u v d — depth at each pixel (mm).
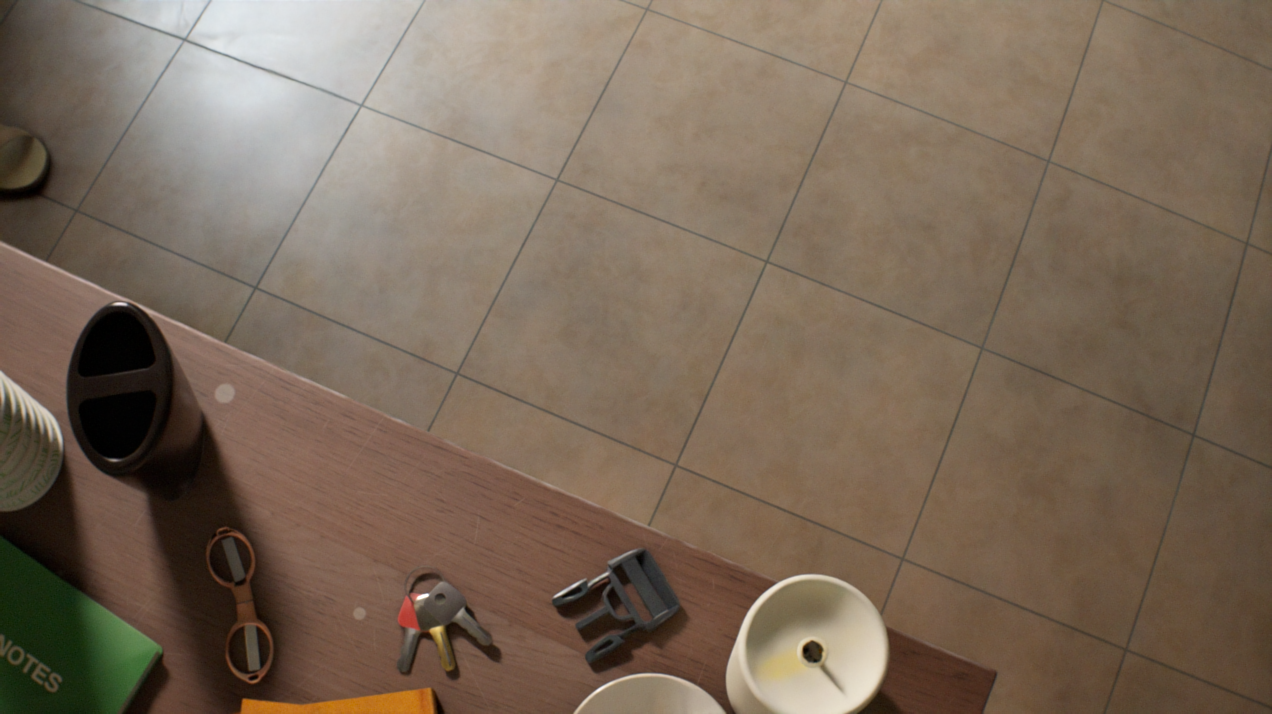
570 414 1778
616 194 1886
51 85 1963
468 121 1928
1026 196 1880
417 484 920
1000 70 1951
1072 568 1701
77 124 1938
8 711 855
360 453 927
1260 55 1962
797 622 772
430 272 1849
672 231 1866
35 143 1911
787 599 770
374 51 1971
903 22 1980
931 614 1684
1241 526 1715
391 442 930
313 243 1866
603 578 890
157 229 1877
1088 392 1781
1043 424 1767
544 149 1911
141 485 848
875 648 760
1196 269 1841
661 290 1836
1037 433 1763
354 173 1902
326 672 876
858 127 1919
